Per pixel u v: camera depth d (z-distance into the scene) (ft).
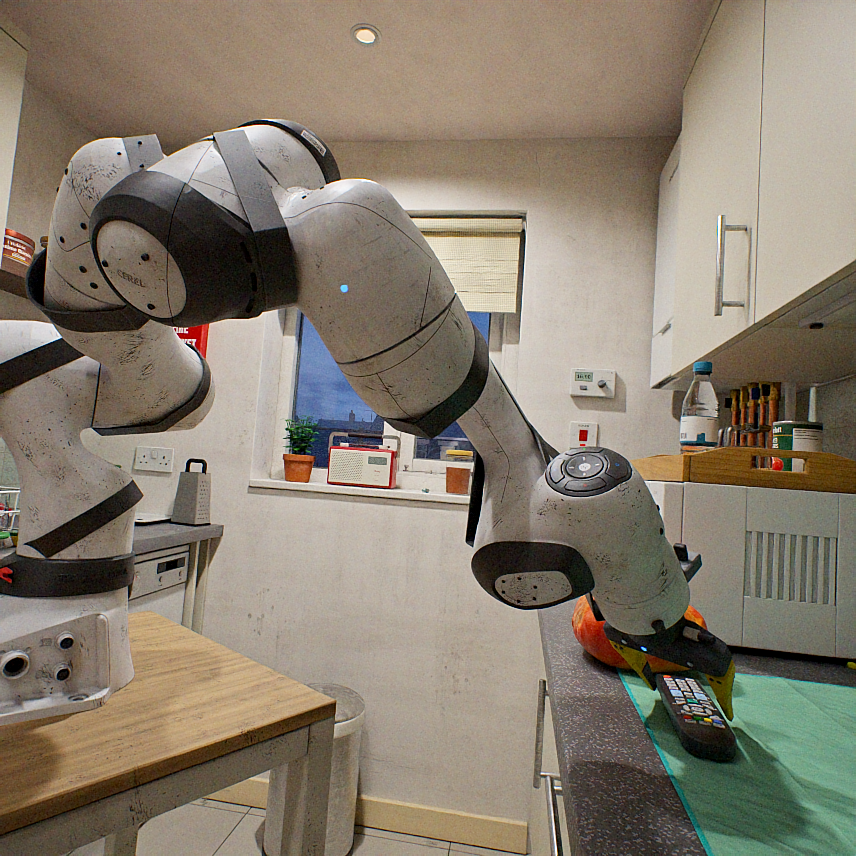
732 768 1.739
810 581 2.921
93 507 2.000
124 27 5.217
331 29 5.059
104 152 1.442
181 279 1.217
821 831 1.447
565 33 4.910
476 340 1.507
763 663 2.830
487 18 4.809
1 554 4.048
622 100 5.722
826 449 4.219
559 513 1.619
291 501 6.571
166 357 2.000
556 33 4.917
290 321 7.311
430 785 6.085
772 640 2.926
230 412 6.772
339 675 6.326
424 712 6.155
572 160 6.392
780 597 2.948
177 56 5.552
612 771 1.675
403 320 1.328
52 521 1.952
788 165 2.662
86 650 1.948
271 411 7.120
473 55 5.250
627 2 4.546
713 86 3.901
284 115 6.387
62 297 1.647
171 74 5.826
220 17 5.013
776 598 2.938
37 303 1.667
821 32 2.422
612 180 6.307
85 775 1.508
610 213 6.281
